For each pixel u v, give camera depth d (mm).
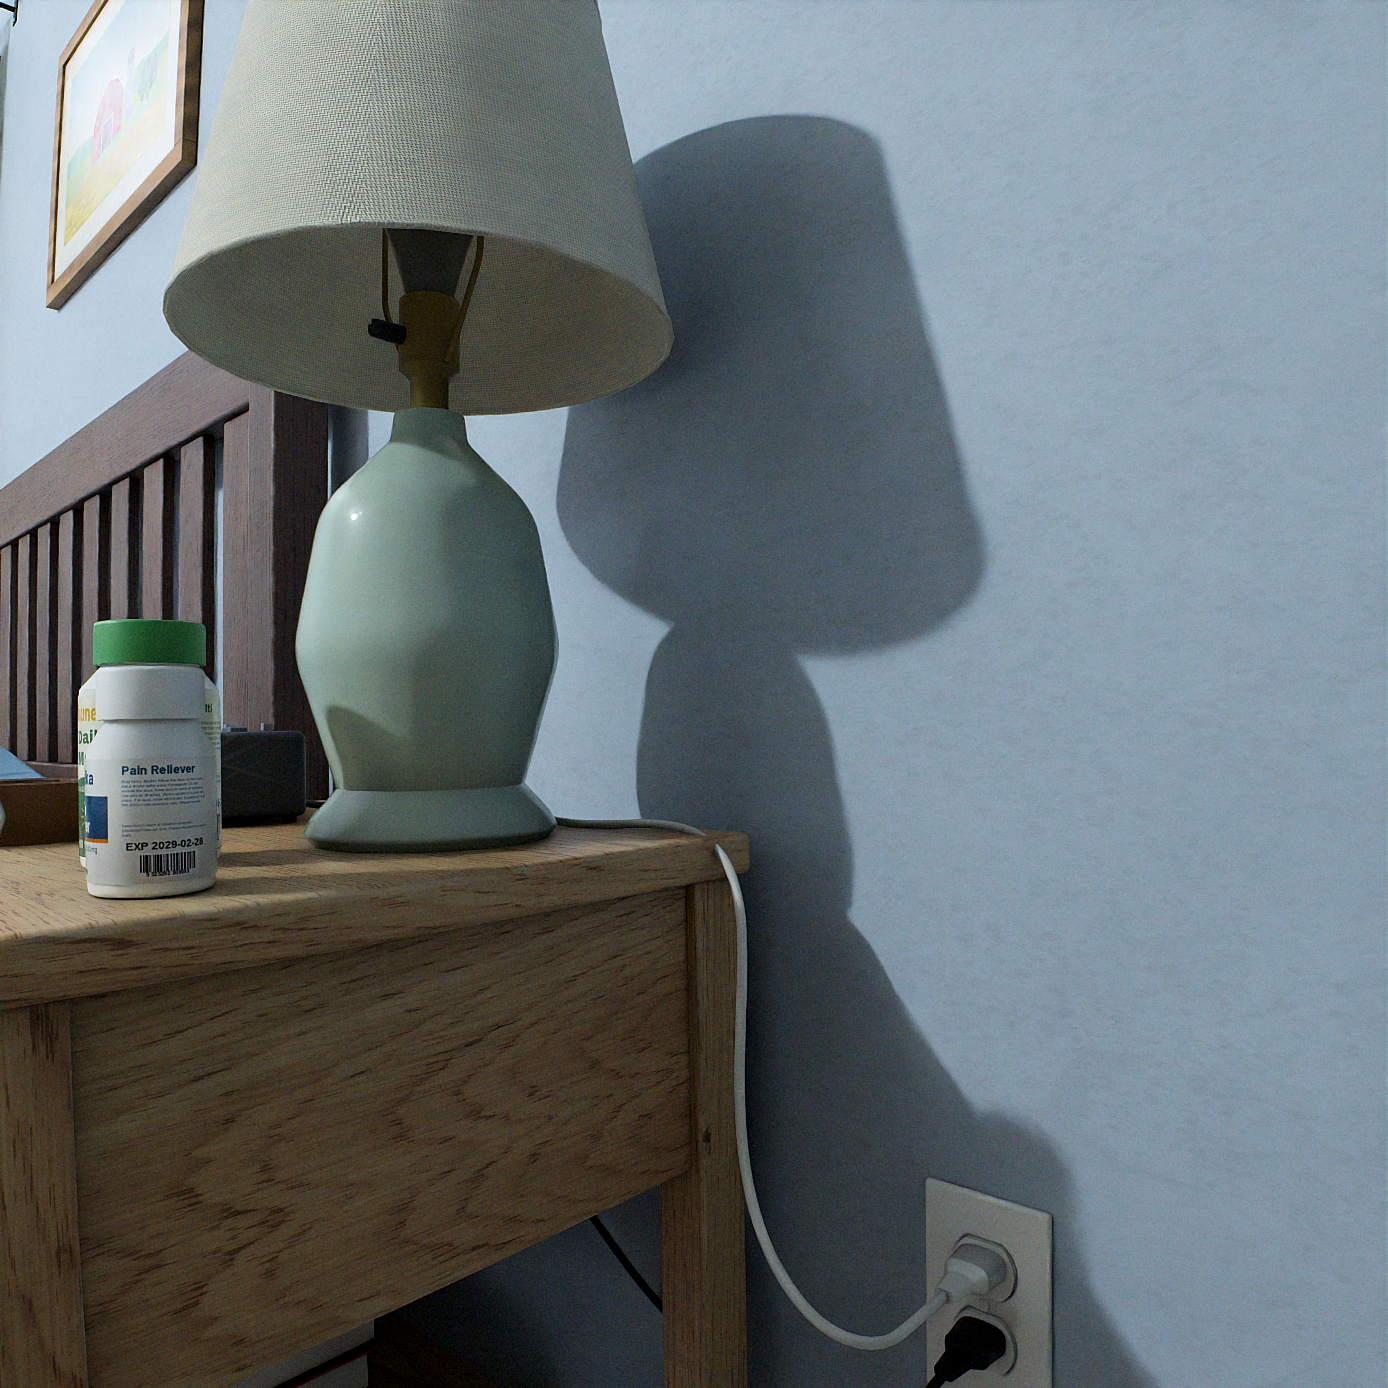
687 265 658
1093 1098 472
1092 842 475
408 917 408
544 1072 478
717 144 641
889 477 553
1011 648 504
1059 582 487
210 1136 362
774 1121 602
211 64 1228
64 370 1628
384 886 403
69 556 1383
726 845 554
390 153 446
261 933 363
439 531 512
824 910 579
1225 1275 429
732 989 568
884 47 555
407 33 463
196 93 1249
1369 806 397
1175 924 448
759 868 612
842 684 573
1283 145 418
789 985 596
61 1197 317
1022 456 500
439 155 451
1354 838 400
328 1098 397
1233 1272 426
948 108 528
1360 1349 391
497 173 460
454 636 504
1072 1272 476
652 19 683
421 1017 430
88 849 373
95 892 371
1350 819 401
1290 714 417
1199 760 442
